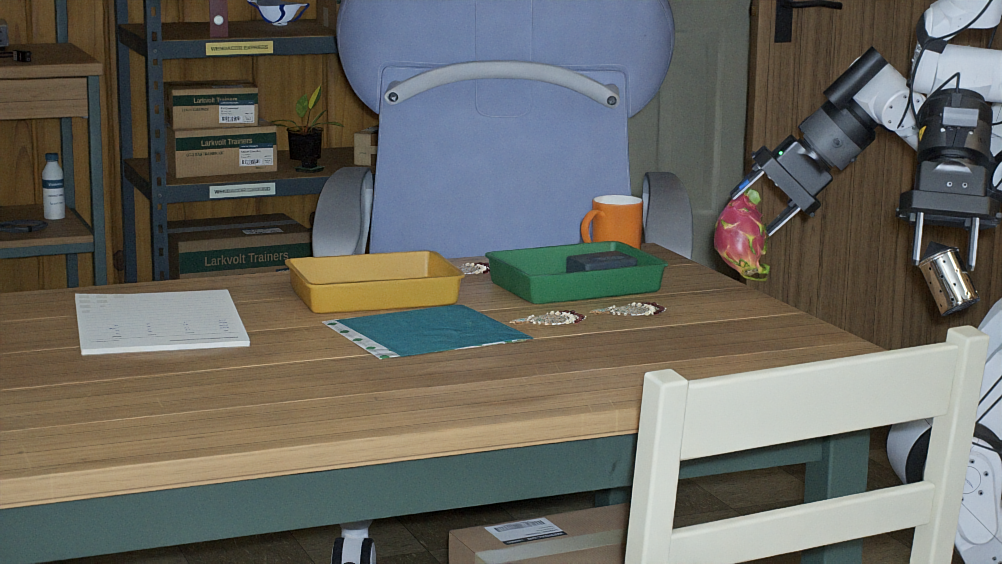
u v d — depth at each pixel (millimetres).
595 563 2603
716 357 2404
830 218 4393
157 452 2013
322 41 4705
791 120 4306
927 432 2578
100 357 2365
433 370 2329
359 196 3704
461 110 3350
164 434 2072
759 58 4246
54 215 4696
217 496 2091
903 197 2286
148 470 1981
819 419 1748
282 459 2036
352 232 3535
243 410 2160
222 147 4768
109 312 2549
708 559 1742
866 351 2441
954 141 2263
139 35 4654
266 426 2105
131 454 2005
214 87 4757
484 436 2124
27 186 4944
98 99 4463
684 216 3616
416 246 3441
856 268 4444
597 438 2261
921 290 4508
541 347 2439
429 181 3395
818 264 4413
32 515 2015
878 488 4090
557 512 3920
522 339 2469
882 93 2616
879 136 4378
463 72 3254
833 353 2430
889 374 1771
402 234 3439
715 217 5766
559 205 3401
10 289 4989
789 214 2702
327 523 2150
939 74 2311
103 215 4532
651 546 1690
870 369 1757
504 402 2204
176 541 2085
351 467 2146
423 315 2574
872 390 1768
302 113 4981
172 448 2026
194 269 4780
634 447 2284
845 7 4276
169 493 2069
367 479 2157
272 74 5126
